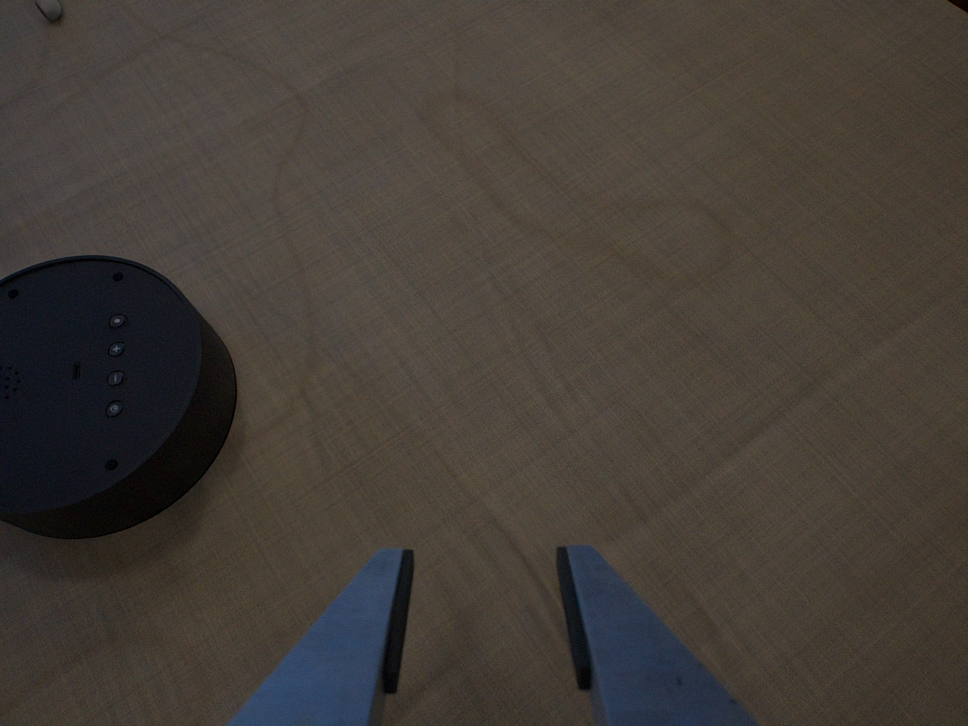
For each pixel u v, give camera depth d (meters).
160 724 0.294
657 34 0.468
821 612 0.310
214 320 0.377
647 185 0.414
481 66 0.457
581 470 0.339
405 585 0.126
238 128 0.436
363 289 0.384
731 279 0.385
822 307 0.377
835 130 0.430
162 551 0.324
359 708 0.096
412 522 0.329
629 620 0.114
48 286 0.336
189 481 0.332
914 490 0.333
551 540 0.324
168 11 0.482
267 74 0.456
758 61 0.456
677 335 0.370
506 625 0.309
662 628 0.112
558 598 0.313
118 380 0.313
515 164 0.422
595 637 0.110
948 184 0.411
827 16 0.473
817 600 0.312
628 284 0.384
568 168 0.420
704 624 0.308
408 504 0.332
